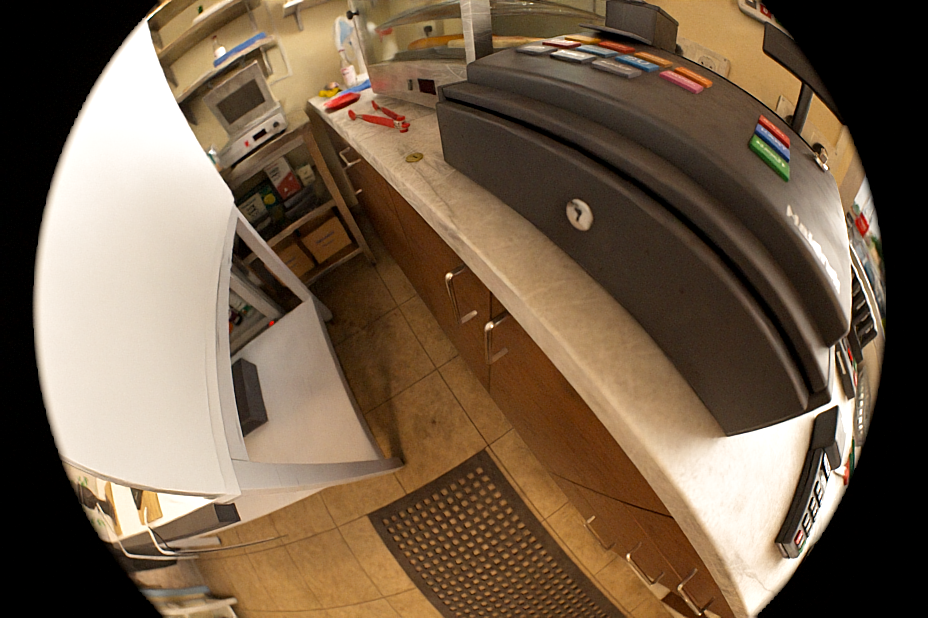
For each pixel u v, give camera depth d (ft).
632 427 0.432
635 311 0.483
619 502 0.894
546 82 0.446
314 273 4.085
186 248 0.982
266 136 2.091
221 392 0.930
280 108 2.264
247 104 1.967
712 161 0.248
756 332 0.215
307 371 2.966
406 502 2.697
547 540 2.247
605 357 0.516
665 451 0.384
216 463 0.602
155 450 0.331
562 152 0.432
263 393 2.841
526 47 0.537
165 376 0.551
